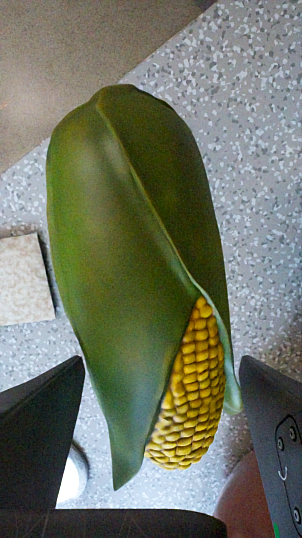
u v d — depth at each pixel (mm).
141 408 125
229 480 266
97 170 111
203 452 141
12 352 288
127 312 117
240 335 274
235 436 296
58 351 285
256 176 246
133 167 108
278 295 265
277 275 262
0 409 83
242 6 223
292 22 223
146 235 112
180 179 114
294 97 233
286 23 224
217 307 123
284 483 100
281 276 262
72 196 116
